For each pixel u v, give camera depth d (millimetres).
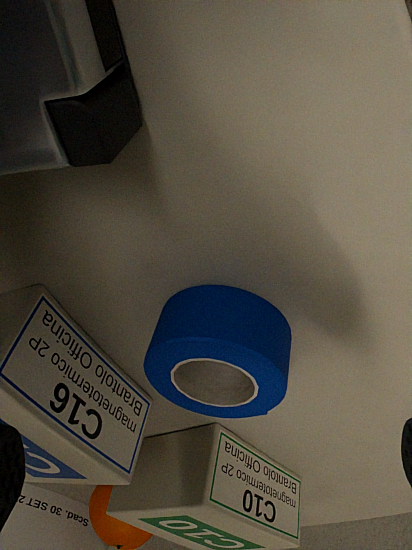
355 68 108
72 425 144
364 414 210
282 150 121
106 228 135
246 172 125
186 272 148
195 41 101
